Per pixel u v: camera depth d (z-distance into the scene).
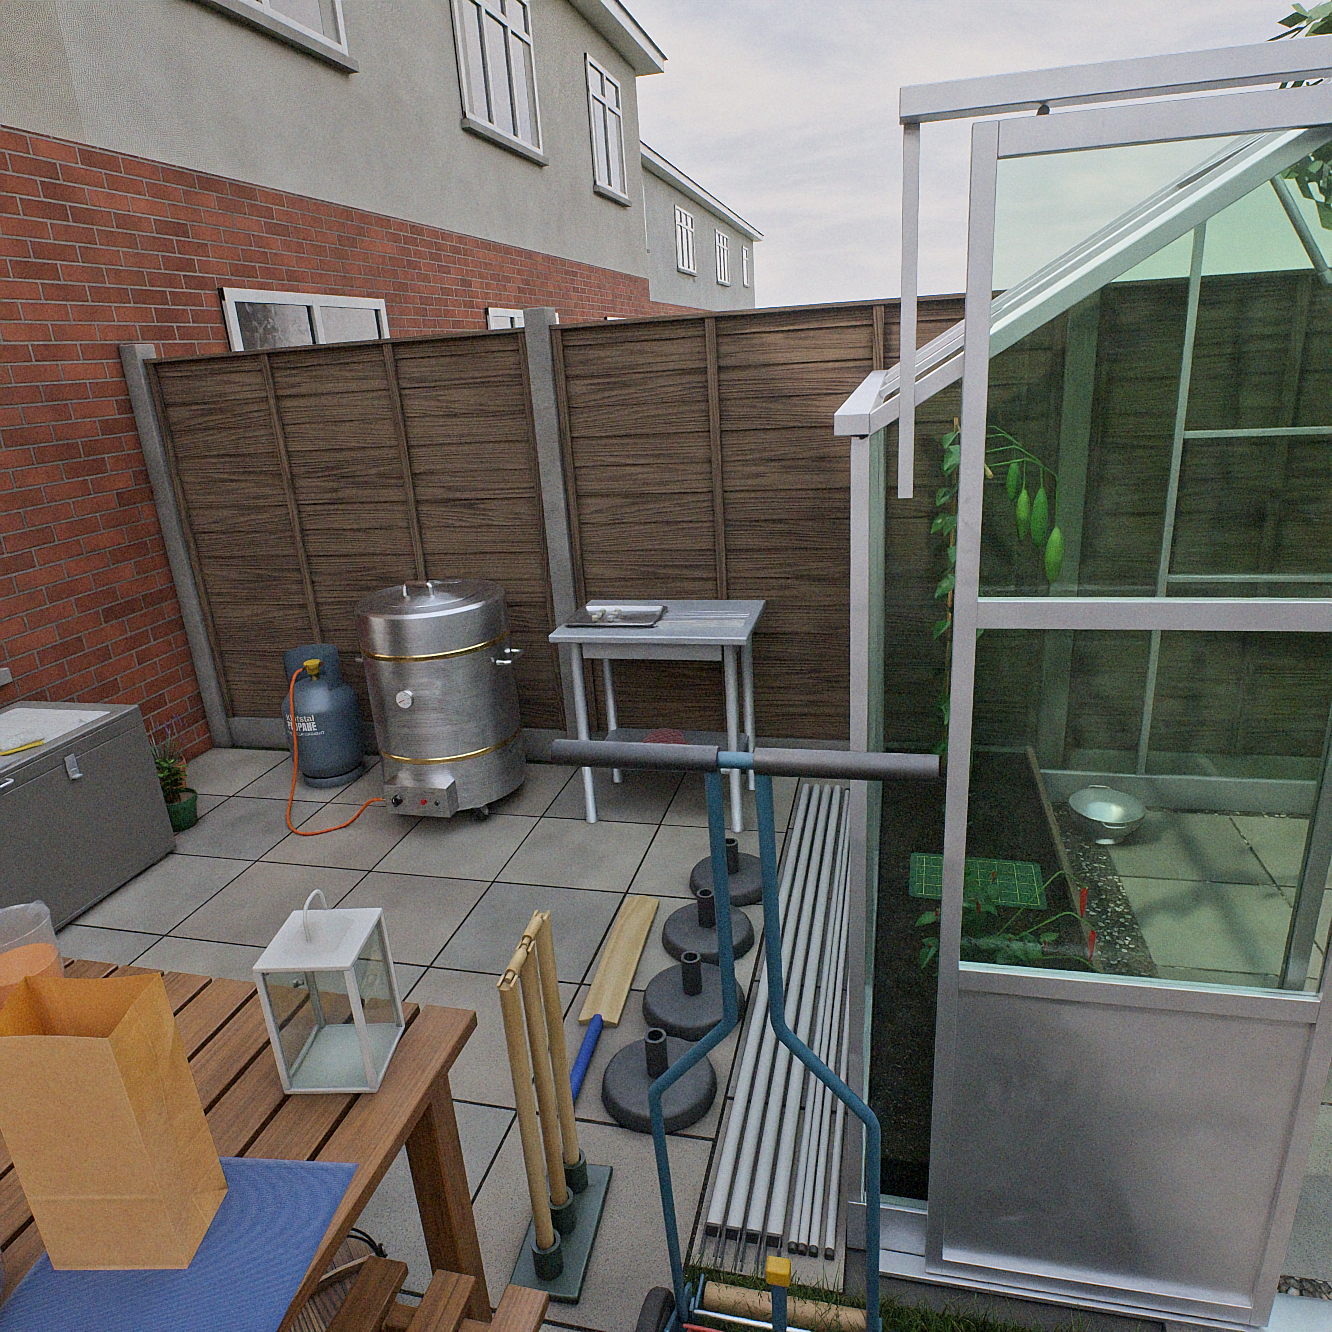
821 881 2.912
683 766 0.987
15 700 3.390
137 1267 0.990
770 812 0.996
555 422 3.458
